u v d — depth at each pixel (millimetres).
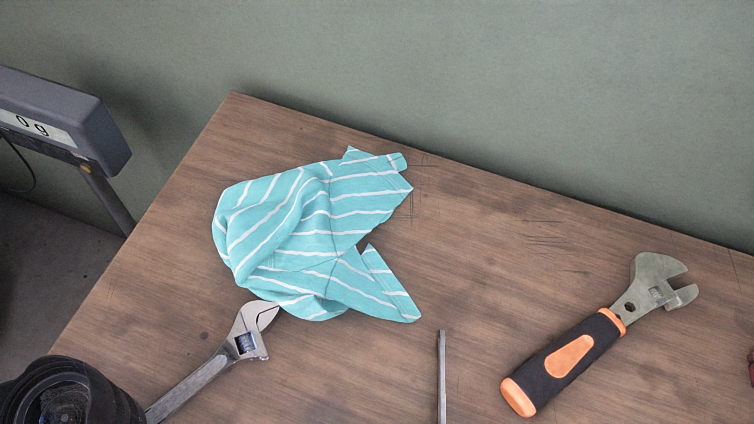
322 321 684
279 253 703
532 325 684
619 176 738
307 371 654
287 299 667
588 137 704
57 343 668
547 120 707
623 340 676
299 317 674
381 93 780
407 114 794
